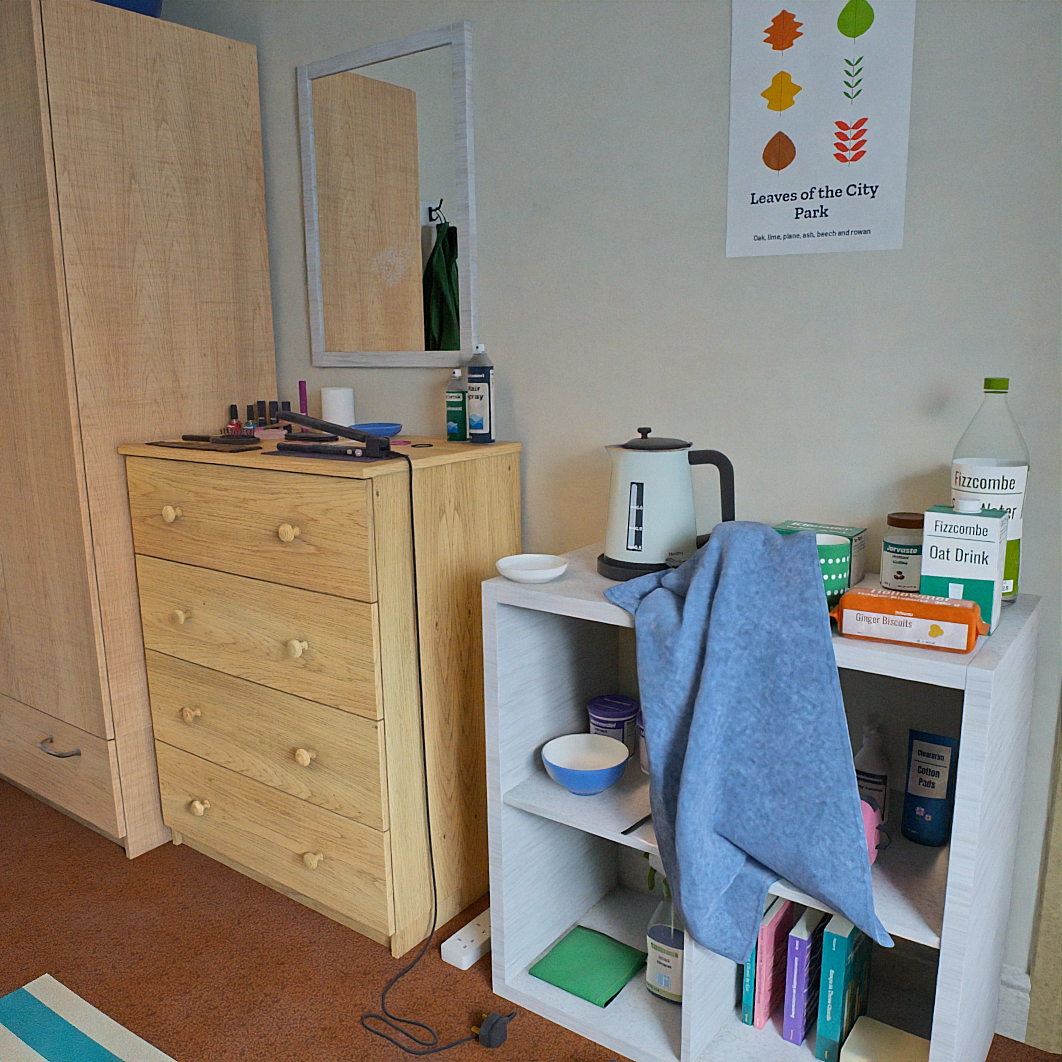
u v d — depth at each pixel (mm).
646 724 1366
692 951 1418
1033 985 1508
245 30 2231
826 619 1212
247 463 1749
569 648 1722
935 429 1472
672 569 1443
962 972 1173
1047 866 1466
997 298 1387
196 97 2076
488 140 1874
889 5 1401
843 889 1213
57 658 2144
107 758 2084
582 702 1780
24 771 2360
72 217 1882
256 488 1765
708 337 1671
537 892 1723
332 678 1729
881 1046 1418
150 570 2031
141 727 2135
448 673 1822
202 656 1969
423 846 1816
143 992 1697
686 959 1427
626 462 1510
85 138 1884
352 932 1872
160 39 1990
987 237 1381
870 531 1560
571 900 1827
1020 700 1316
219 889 2025
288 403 2187
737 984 1592
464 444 1902
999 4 1317
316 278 2198
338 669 1714
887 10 1404
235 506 1813
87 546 1987
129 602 2079
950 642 1145
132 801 2135
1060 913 1465
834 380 1552
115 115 1930
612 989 1629
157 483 1958
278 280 2309
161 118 2014
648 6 1628
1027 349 1376
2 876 2076
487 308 1947
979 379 1422
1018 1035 1537
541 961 1708
